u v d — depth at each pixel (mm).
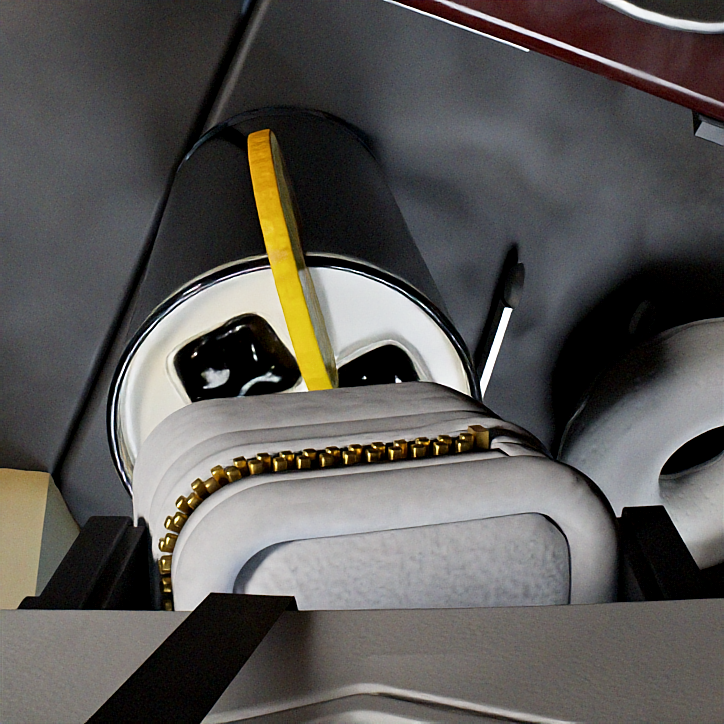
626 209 491
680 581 166
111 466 523
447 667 117
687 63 420
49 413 516
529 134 482
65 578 178
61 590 173
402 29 471
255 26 471
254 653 122
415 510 176
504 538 181
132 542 195
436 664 117
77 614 132
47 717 110
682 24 399
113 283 499
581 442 479
